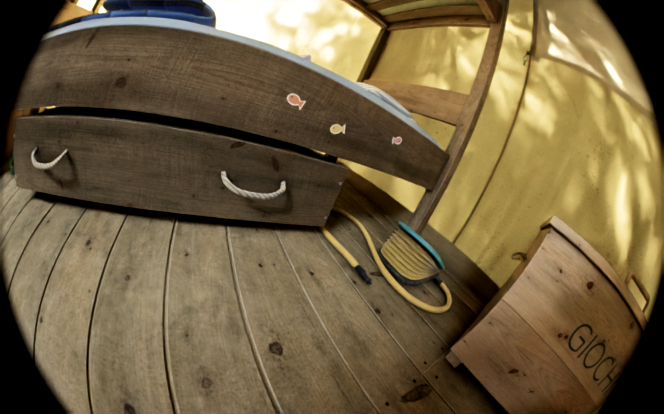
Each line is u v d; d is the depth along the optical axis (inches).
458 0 20.38
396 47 44.96
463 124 27.17
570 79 12.15
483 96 24.59
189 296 11.01
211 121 12.76
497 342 10.26
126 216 13.18
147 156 11.33
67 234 6.77
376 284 20.95
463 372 12.15
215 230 18.26
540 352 6.91
